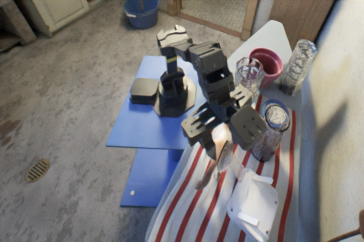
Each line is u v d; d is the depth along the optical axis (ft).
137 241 3.198
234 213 1.564
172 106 2.831
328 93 2.604
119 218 3.382
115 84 5.355
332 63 2.777
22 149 4.020
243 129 0.974
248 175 1.767
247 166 1.906
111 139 2.473
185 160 1.900
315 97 3.053
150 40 6.780
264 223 1.533
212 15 8.257
